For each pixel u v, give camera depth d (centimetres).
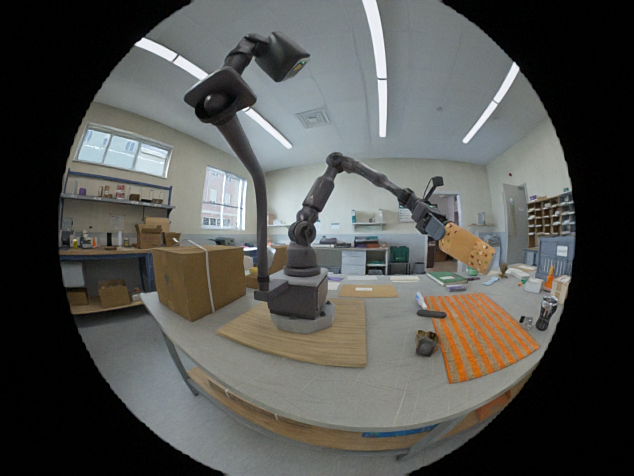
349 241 409.2
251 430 36.3
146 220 155.8
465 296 56.3
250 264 258.7
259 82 151.3
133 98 64.6
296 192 469.5
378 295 81.0
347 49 101.6
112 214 102.5
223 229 348.0
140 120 113.4
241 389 21.1
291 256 54.2
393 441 19.6
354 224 394.4
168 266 45.9
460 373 16.7
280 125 264.5
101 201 75.3
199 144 262.2
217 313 55.5
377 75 134.7
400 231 380.0
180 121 180.5
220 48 75.8
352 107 213.1
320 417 16.1
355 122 254.5
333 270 377.6
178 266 44.0
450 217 596.0
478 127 154.9
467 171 311.5
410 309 59.7
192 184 262.6
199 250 57.0
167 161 204.0
